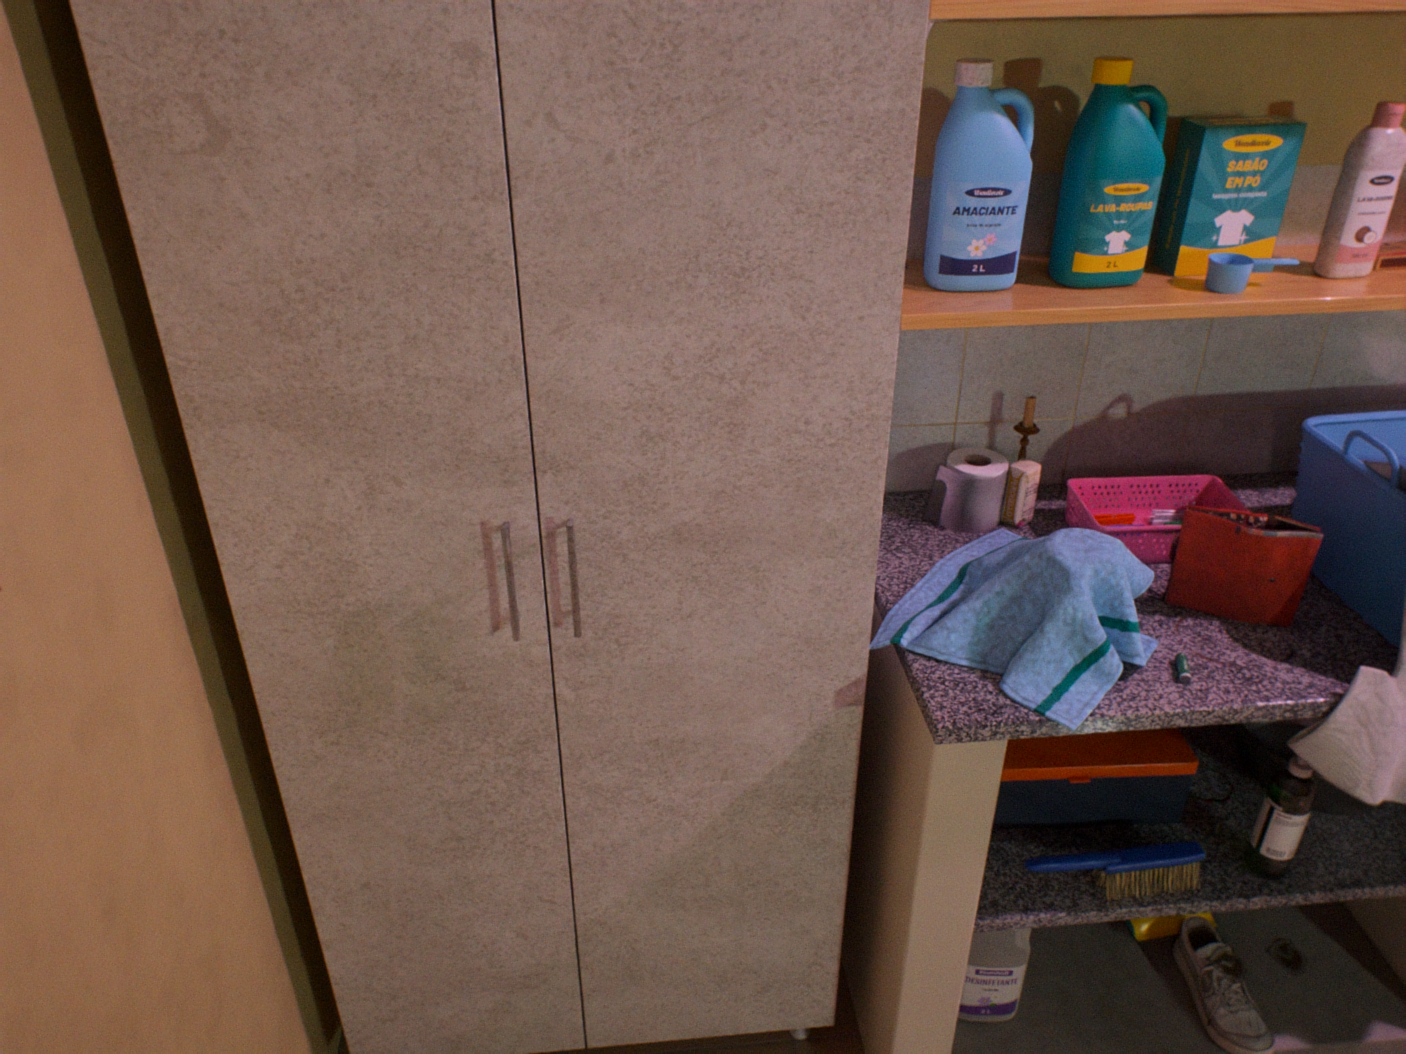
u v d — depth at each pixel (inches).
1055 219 65.01
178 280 44.54
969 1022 75.39
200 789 53.98
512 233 45.31
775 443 50.91
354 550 51.62
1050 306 57.85
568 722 58.10
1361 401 73.38
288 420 48.04
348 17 40.34
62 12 43.95
